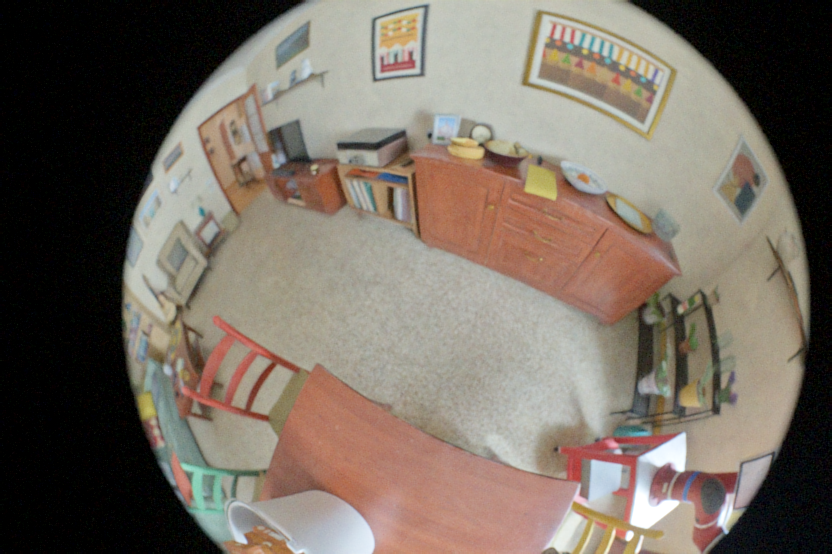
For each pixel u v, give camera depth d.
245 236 1.732
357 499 0.350
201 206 1.077
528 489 0.406
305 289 1.456
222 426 0.743
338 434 0.432
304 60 0.489
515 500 0.390
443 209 1.284
